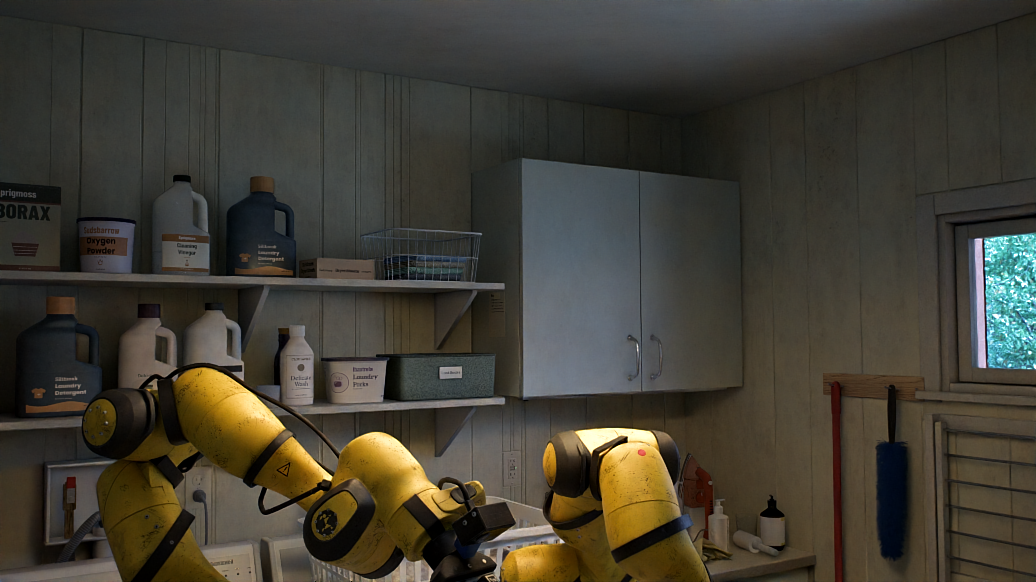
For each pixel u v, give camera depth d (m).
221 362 2.396
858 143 2.843
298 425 2.715
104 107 2.478
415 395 2.637
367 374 2.584
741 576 2.771
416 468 1.237
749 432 3.208
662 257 3.055
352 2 2.288
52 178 2.405
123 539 1.340
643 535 1.268
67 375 2.197
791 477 3.044
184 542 1.360
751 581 2.828
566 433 1.449
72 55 2.442
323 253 2.779
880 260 2.767
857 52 2.725
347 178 2.829
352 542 1.194
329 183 2.798
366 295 2.844
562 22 2.445
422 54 2.718
